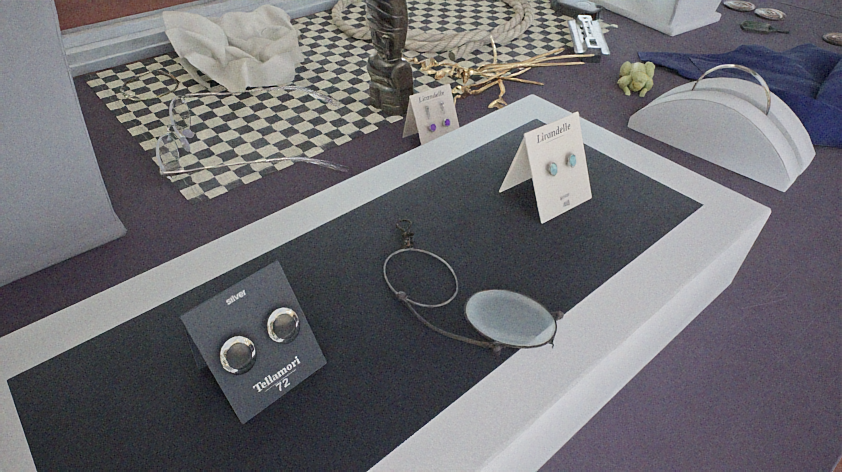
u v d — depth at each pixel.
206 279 0.293
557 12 0.767
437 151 0.386
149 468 0.217
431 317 0.274
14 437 0.227
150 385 0.244
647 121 0.525
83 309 0.277
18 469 0.217
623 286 0.292
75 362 0.253
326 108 0.566
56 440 0.225
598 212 0.336
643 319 0.275
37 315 0.362
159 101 0.573
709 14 0.733
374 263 0.302
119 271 0.392
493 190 0.352
